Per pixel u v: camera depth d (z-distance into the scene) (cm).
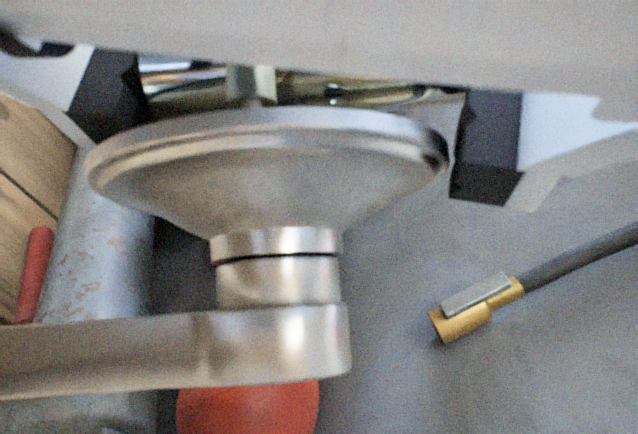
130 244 31.7
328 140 7.1
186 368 8.5
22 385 8.8
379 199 9.2
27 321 34.8
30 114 56.4
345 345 9.0
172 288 34.2
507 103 8.3
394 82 9.5
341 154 7.5
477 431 21.2
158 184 8.2
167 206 8.8
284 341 8.3
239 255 8.7
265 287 8.5
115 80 9.4
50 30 5.5
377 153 7.6
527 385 21.5
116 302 27.8
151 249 34.1
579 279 23.6
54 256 30.7
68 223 32.4
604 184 26.3
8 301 40.9
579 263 23.1
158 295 34.3
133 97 9.9
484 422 21.3
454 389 22.6
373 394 23.9
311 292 8.7
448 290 25.8
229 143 7.0
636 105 5.7
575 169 7.4
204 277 33.6
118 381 8.7
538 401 21.0
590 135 6.7
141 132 7.2
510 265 25.4
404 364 24.2
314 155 7.4
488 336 23.5
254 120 6.8
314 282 8.8
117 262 29.9
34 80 8.8
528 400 21.2
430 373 23.5
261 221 8.5
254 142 7.0
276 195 8.0
